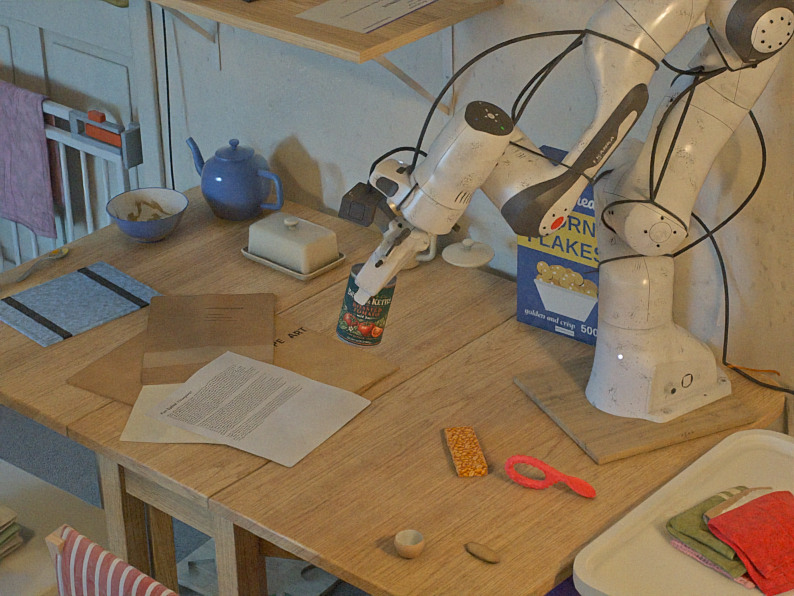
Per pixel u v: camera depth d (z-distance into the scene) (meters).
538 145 3.270
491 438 2.932
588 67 2.655
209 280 3.415
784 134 2.930
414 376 3.101
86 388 3.084
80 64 4.187
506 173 2.648
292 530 2.731
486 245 3.346
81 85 4.212
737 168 3.011
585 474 2.840
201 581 3.865
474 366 3.124
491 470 2.855
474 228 3.442
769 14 2.613
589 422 2.940
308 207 3.721
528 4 3.174
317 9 3.143
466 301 3.320
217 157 3.592
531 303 3.217
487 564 2.650
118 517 3.085
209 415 2.997
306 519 2.754
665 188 2.751
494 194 2.666
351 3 3.165
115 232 3.598
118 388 3.081
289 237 3.415
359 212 2.686
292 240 3.404
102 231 3.604
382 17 3.102
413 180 2.647
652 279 2.869
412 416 2.993
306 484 2.833
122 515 3.076
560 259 3.144
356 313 2.742
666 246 2.763
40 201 4.260
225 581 2.947
